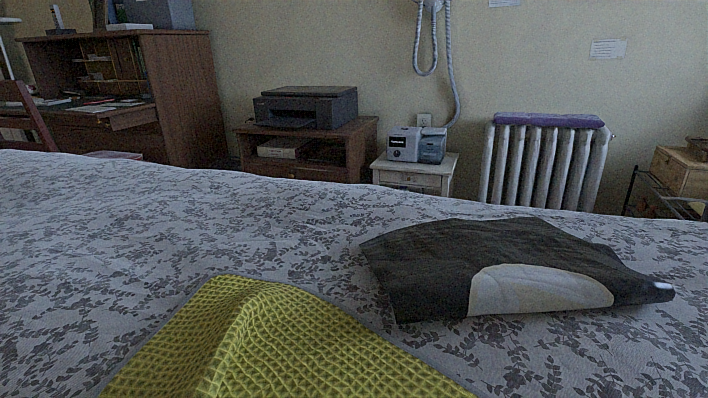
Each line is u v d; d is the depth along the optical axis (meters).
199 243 0.372
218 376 0.196
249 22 2.028
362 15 1.800
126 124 1.717
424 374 0.215
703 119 1.475
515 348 0.230
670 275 0.299
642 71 1.488
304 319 0.260
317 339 0.242
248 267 0.330
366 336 0.247
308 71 2.014
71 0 2.425
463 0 1.621
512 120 1.551
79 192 0.530
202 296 0.289
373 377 0.213
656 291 0.253
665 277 0.297
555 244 0.319
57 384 0.215
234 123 2.328
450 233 0.336
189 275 0.320
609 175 1.677
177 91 1.948
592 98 1.587
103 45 2.191
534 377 0.210
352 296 0.289
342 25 1.853
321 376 0.214
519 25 1.581
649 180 1.626
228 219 0.426
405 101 1.886
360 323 0.258
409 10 1.715
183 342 0.241
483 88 1.730
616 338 0.231
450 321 0.254
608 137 1.457
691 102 1.468
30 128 1.446
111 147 2.078
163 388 0.205
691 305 0.265
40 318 0.268
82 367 0.227
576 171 1.530
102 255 0.353
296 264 0.338
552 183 1.657
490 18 1.610
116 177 0.580
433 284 0.252
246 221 0.419
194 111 2.075
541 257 0.296
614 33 1.474
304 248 0.362
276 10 1.946
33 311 0.274
